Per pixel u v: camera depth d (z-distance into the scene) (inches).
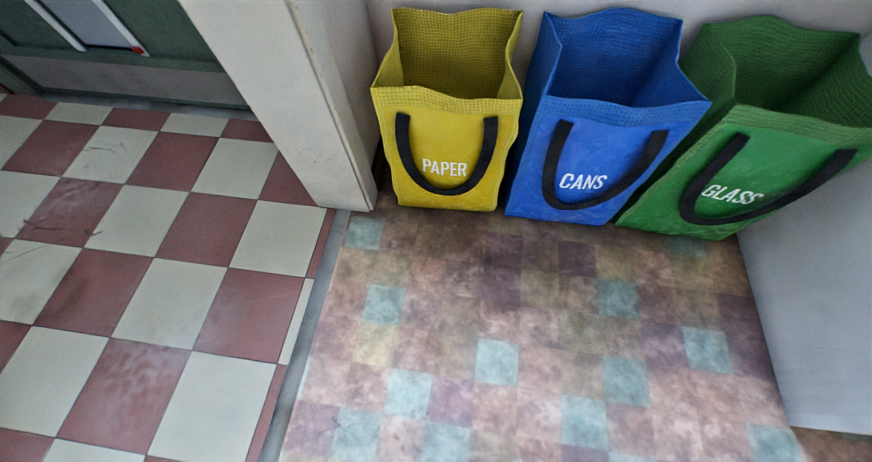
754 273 29.13
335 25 20.86
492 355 27.34
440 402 25.93
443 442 24.77
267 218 33.49
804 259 25.08
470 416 25.47
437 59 27.77
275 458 24.51
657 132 20.62
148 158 37.21
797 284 25.36
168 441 25.21
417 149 24.40
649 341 27.54
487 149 23.25
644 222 29.95
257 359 27.63
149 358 27.86
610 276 30.04
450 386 26.41
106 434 25.50
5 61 37.96
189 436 25.32
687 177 23.98
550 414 25.40
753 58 24.51
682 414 25.20
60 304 30.08
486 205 31.15
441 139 22.90
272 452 24.65
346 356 27.57
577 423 25.10
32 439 25.46
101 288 30.65
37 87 41.16
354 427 25.32
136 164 36.88
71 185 35.82
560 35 24.72
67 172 36.61
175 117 39.84
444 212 33.32
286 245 32.13
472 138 22.91
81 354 28.12
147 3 29.43
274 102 21.23
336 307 29.38
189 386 26.85
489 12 23.70
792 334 25.28
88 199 34.99
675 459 23.99
